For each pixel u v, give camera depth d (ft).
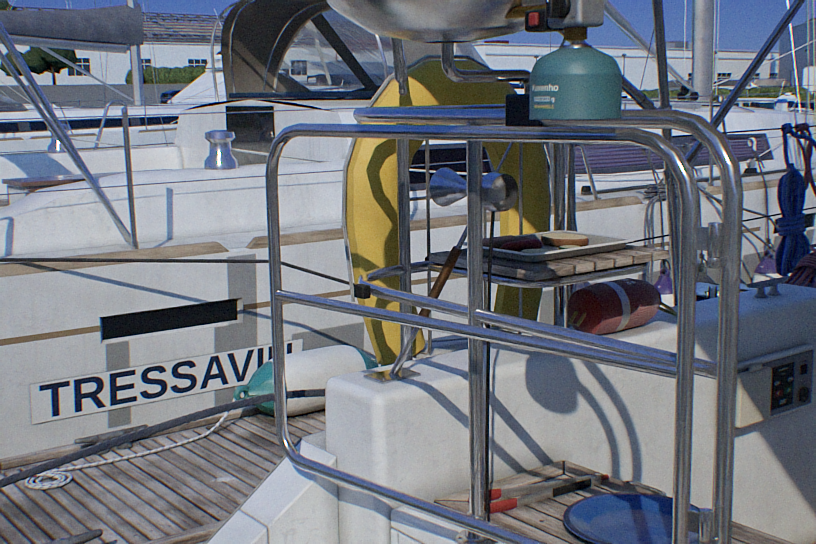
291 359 12.788
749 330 8.153
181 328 15.226
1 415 13.941
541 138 4.642
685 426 4.331
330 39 25.434
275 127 21.048
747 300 8.572
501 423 6.666
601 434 7.258
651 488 6.569
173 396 15.299
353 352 13.257
